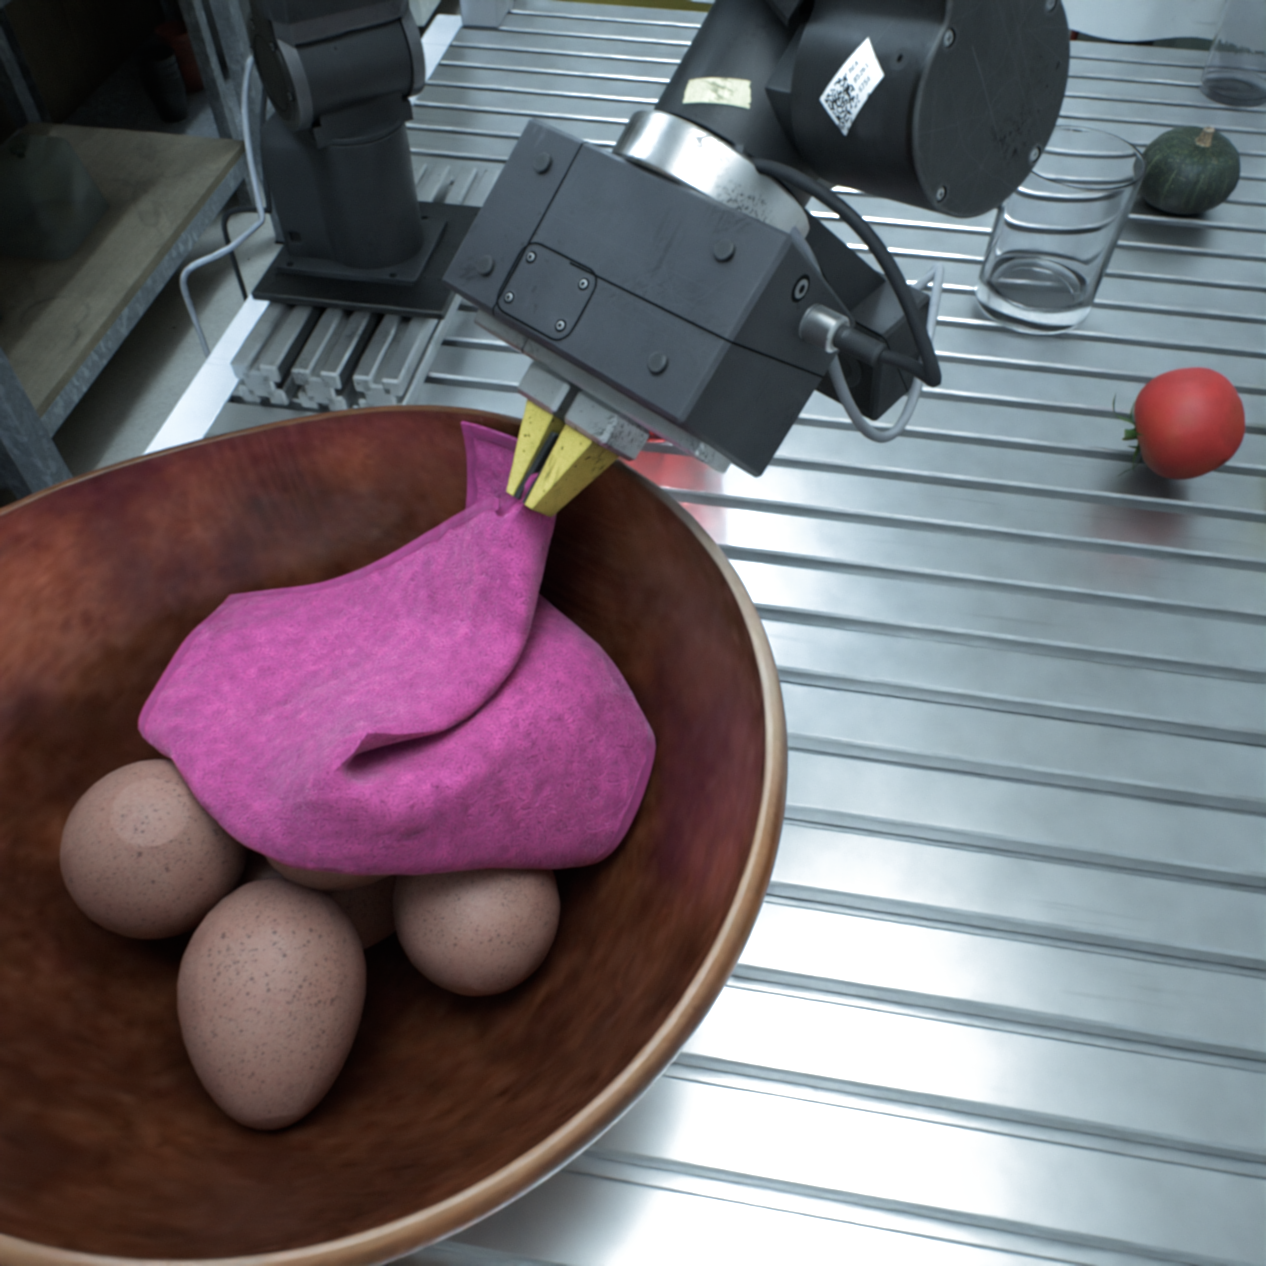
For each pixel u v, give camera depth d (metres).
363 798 0.316
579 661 0.374
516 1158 0.259
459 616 0.369
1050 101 0.286
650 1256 0.381
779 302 0.300
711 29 0.313
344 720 0.337
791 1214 0.389
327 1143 0.331
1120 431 0.661
